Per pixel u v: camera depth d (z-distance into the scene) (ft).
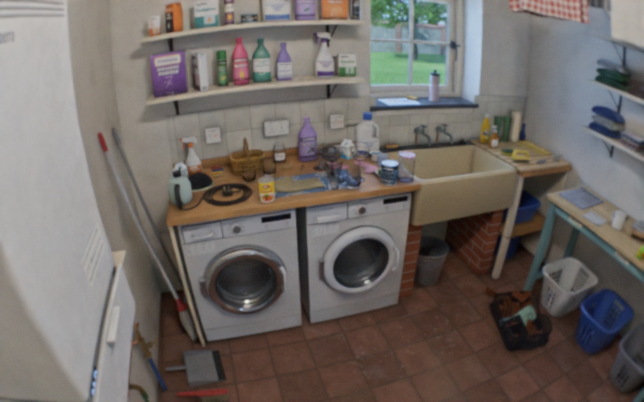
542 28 7.455
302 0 5.978
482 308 7.773
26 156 1.296
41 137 1.464
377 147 7.649
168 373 6.365
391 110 8.005
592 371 5.580
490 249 8.444
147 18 5.785
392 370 6.493
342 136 7.955
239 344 7.149
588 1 3.541
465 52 8.466
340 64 6.784
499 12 7.485
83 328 1.690
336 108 7.633
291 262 6.764
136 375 5.008
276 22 5.856
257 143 7.526
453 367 6.407
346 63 6.801
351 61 6.805
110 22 5.575
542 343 6.530
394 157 8.082
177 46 6.221
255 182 6.702
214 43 6.401
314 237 6.653
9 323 1.142
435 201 6.977
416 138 8.425
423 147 8.401
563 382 5.558
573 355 6.094
